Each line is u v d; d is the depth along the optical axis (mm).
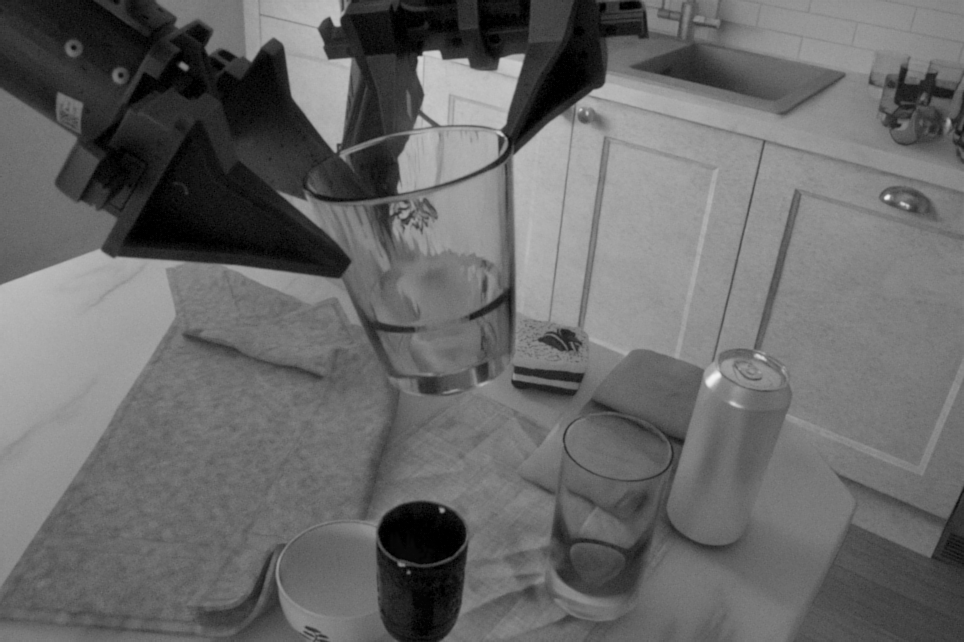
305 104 2557
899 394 1841
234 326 912
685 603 643
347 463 738
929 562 1975
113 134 295
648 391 832
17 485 701
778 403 620
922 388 1806
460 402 844
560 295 2266
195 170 305
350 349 848
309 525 675
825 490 766
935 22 2063
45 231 2267
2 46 297
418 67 2248
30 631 579
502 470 760
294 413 806
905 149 1666
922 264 1710
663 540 698
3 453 734
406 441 786
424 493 728
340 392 825
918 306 1747
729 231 1919
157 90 319
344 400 818
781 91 2243
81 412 790
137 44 307
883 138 1718
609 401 830
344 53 465
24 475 712
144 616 594
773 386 627
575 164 2085
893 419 1870
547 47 406
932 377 1785
